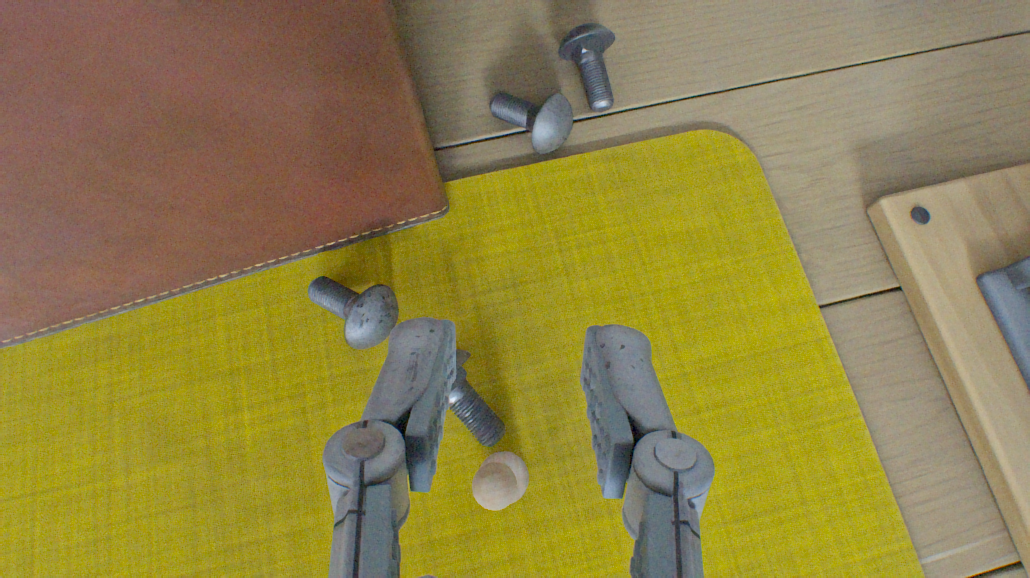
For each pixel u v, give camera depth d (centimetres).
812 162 30.7
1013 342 25.3
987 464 25.0
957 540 24.7
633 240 29.1
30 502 25.3
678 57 33.0
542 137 28.9
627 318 27.8
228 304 28.2
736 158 30.5
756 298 28.0
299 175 22.8
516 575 24.2
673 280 28.3
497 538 24.7
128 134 18.1
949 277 26.9
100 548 24.6
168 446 26.0
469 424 24.9
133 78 16.4
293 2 15.9
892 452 25.9
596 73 30.7
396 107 21.0
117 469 25.7
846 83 32.4
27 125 16.6
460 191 30.0
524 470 23.1
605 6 34.3
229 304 28.2
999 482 24.5
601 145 31.2
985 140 31.1
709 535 24.6
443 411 11.2
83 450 26.0
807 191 30.2
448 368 11.8
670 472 8.9
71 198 19.8
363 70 18.9
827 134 31.3
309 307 28.1
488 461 23.2
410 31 33.8
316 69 18.3
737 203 29.7
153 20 15.0
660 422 10.0
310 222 26.0
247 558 24.5
